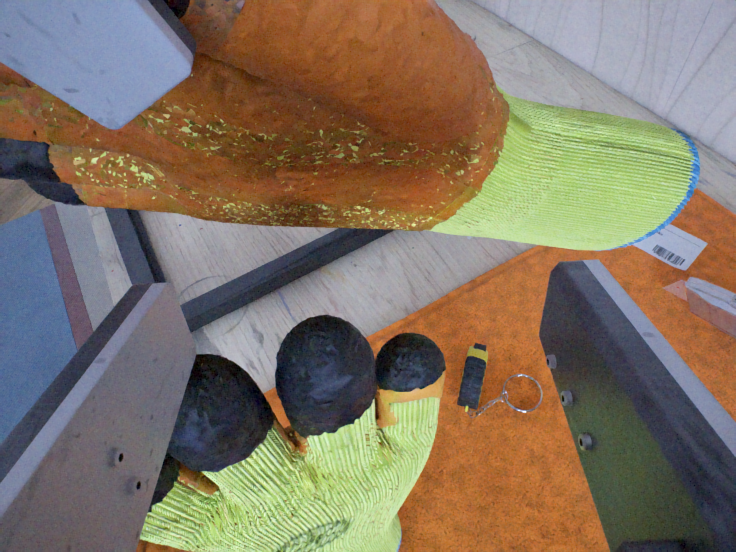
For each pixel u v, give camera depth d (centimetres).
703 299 38.7
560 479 33.9
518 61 65.4
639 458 6.4
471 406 35.7
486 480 34.2
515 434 36.0
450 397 38.0
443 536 32.4
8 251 156.8
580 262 9.3
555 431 35.9
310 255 45.5
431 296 44.2
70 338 135.1
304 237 49.6
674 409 6.1
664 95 55.4
